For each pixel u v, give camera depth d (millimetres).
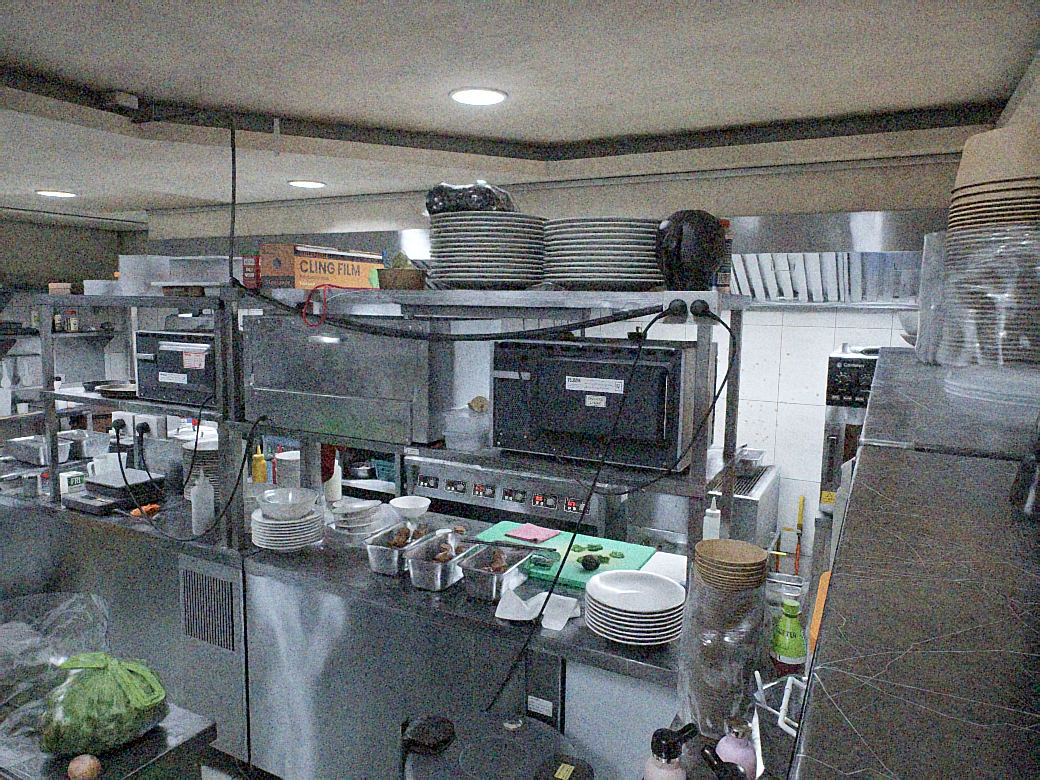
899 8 1640
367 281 2503
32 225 5486
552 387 1781
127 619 2673
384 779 2129
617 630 1724
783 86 2242
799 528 3646
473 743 1706
